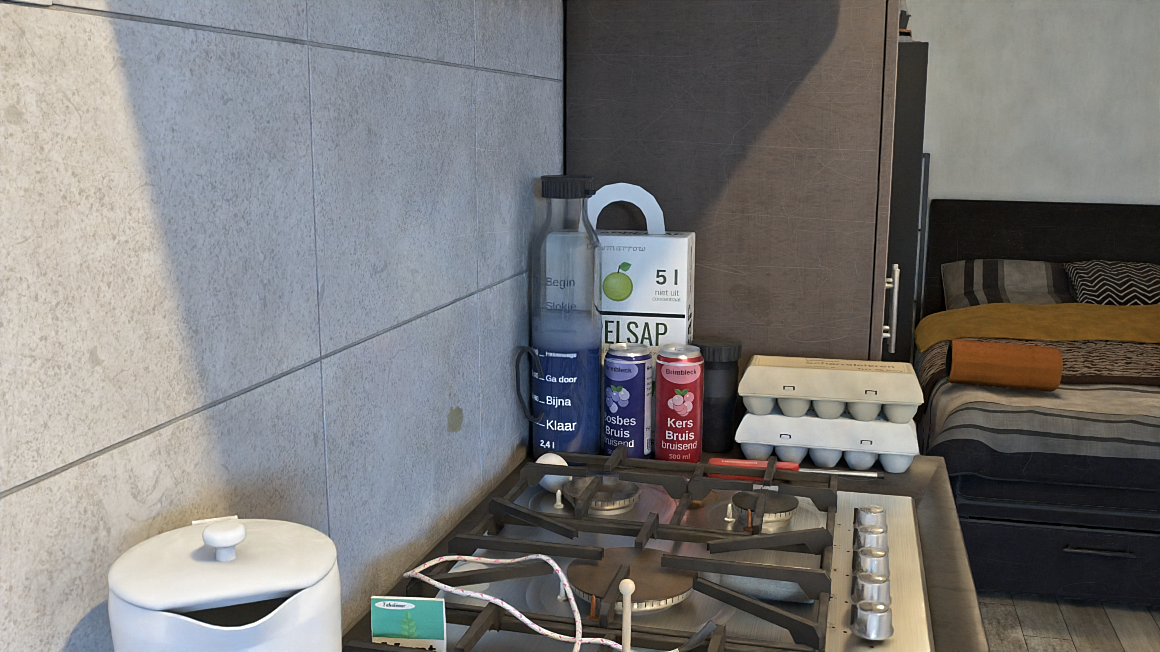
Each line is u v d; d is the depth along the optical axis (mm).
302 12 860
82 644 642
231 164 774
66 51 603
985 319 3949
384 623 890
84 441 637
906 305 4473
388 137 1033
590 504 1267
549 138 1567
